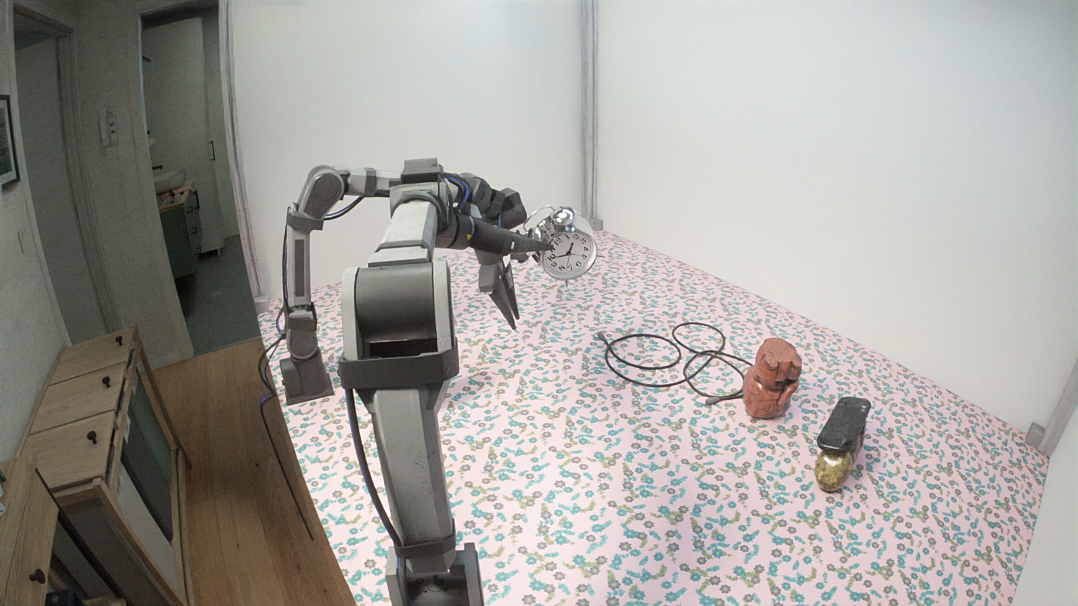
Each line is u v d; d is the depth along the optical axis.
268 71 1.125
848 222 1.045
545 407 0.931
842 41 0.900
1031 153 0.596
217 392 2.358
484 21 1.394
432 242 0.502
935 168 0.810
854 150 0.976
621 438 0.848
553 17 1.505
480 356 1.092
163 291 2.429
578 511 0.705
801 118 1.072
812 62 0.989
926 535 0.563
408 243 0.441
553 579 0.598
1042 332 0.650
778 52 1.058
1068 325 0.590
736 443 0.817
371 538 0.652
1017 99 0.586
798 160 1.118
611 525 0.678
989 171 0.696
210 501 1.680
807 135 1.073
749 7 1.074
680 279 1.443
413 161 0.693
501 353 1.102
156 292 2.414
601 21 1.537
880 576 0.523
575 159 1.767
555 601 0.566
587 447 0.831
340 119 1.291
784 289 1.260
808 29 0.962
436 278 0.388
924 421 0.804
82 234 1.992
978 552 0.500
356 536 0.653
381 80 1.309
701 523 0.668
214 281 3.744
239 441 2.028
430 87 1.395
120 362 1.289
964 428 0.762
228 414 2.199
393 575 0.403
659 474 0.765
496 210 0.972
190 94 3.577
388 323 0.386
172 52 3.311
